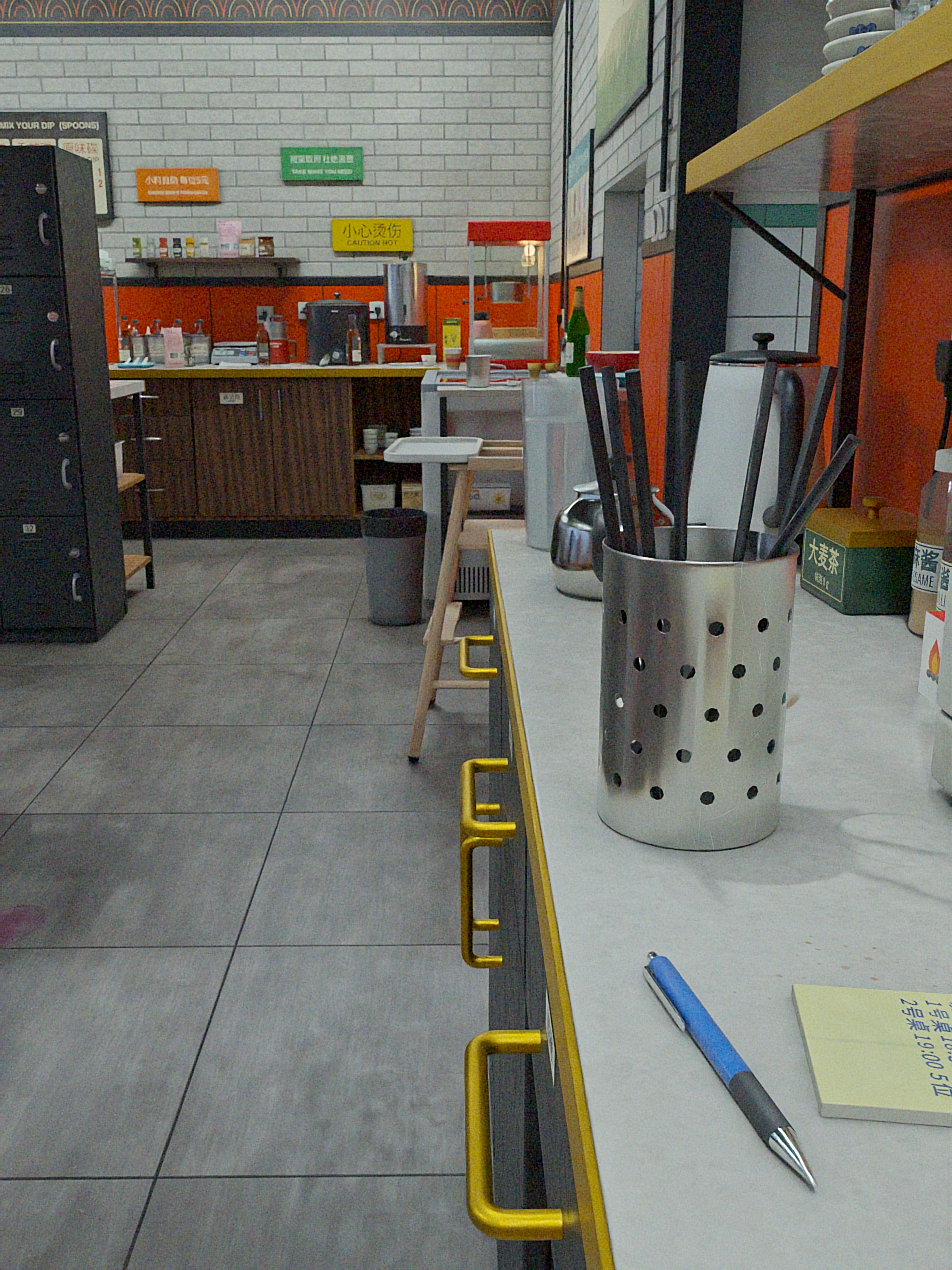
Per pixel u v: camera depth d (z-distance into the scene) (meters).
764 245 2.746
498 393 4.172
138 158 6.134
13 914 2.286
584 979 0.492
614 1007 0.472
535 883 0.624
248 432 5.878
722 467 1.287
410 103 6.077
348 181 6.172
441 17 5.973
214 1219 1.517
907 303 1.326
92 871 2.462
